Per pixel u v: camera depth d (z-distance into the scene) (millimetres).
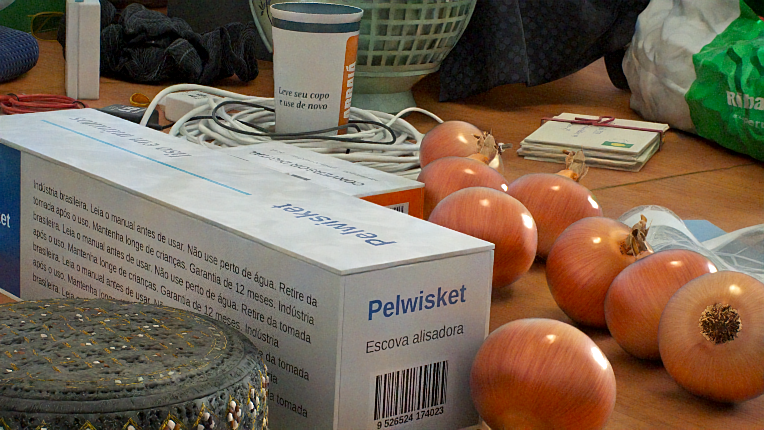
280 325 950
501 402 932
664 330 1050
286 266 940
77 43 1884
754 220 1523
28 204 1155
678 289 1065
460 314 966
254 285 965
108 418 797
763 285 1048
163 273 1036
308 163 1402
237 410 840
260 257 957
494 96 2058
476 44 1989
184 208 1012
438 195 1357
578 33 1982
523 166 1689
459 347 971
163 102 1824
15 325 887
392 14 1791
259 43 2222
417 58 1843
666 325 1049
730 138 1780
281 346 952
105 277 1089
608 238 1173
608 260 1162
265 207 1024
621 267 1163
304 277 928
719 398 1043
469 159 1375
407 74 1848
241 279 974
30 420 793
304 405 941
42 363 833
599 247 1167
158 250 1037
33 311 918
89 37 1885
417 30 1812
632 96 2004
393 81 1856
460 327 968
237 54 2024
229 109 1764
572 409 921
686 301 1044
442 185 1357
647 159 1743
